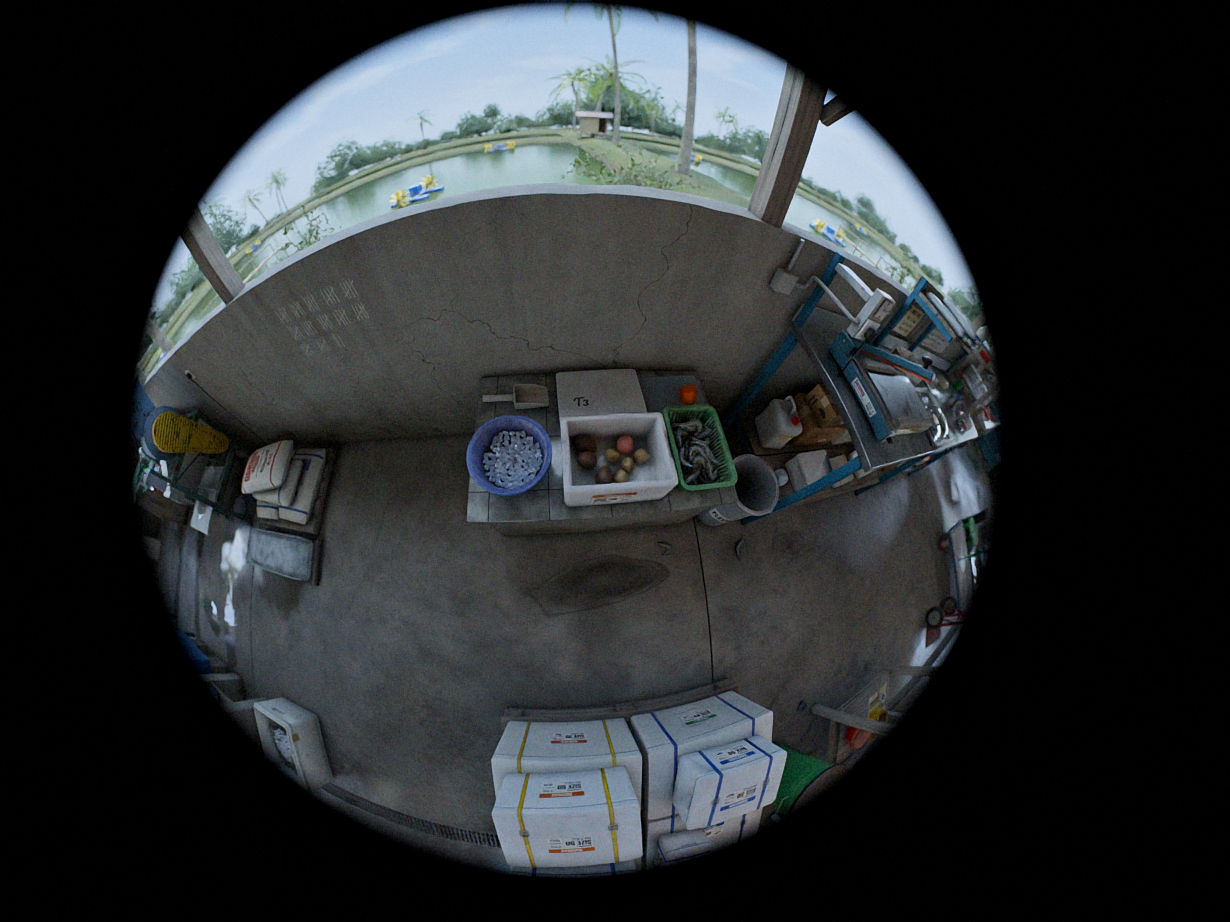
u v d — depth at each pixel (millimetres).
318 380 1010
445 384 1164
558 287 793
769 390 1302
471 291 776
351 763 571
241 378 848
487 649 1045
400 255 620
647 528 1321
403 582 1174
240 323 597
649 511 867
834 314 758
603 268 738
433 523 1329
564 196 543
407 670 955
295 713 597
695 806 290
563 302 844
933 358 812
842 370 652
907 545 1079
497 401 1073
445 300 791
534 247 667
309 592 1078
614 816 286
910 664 592
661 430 834
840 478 680
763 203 513
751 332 947
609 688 956
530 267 724
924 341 747
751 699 844
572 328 945
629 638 1072
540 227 614
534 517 862
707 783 336
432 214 536
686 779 399
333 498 1368
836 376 701
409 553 1248
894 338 781
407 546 1265
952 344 671
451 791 605
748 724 527
